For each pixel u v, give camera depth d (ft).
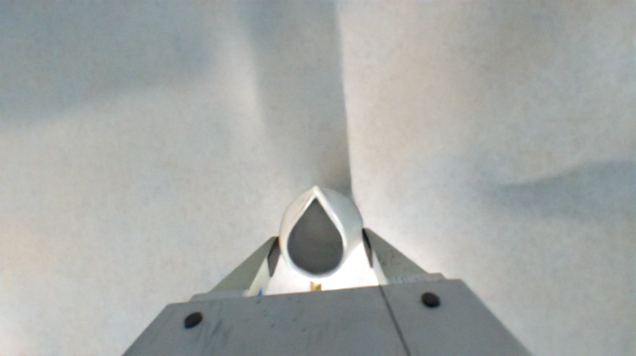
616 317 0.670
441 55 0.688
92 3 0.790
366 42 0.708
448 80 0.689
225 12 0.747
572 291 0.679
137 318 0.822
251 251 0.770
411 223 0.716
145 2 0.772
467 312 0.254
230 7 0.744
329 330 0.249
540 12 0.658
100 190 0.816
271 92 0.742
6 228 0.860
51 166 0.831
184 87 0.770
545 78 0.663
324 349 0.228
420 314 0.258
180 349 0.245
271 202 0.757
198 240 0.787
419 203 0.711
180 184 0.785
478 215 0.696
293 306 0.289
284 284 0.764
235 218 0.771
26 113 0.832
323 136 0.732
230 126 0.760
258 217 0.763
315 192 0.499
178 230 0.793
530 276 0.689
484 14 0.672
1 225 0.861
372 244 0.503
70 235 0.835
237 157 0.762
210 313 0.291
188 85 0.769
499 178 0.686
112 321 0.832
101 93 0.800
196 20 0.757
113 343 0.835
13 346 0.878
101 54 0.795
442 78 0.690
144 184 0.798
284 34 0.731
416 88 0.699
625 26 0.639
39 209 0.843
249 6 0.738
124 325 0.828
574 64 0.655
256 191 0.760
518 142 0.677
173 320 0.286
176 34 0.766
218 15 0.749
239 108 0.755
